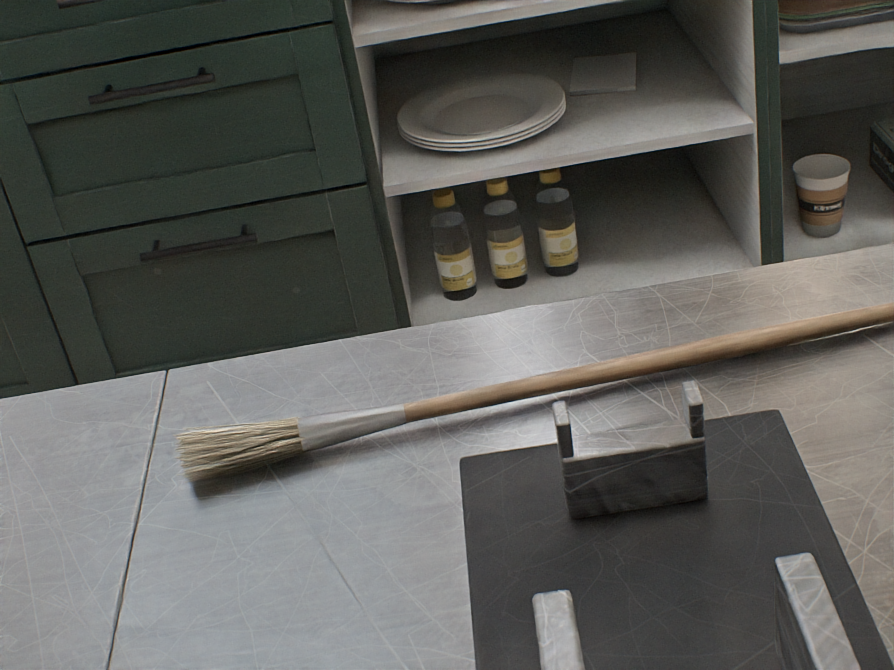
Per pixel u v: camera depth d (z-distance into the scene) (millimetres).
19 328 1840
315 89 1686
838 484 392
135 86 1662
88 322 1845
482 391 448
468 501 404
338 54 1663
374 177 1782
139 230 1774
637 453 375
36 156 1701
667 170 2293
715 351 452
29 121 1674
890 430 410
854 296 480
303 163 1741
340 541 406
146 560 412
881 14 1774
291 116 1712
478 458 422
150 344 1883
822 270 500
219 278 1834
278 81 1684
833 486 392
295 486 434
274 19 1631
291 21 1634
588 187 2283
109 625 388
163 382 505
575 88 1984
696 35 2071
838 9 1755
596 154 1805
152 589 400
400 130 1897
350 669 358
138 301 1842
